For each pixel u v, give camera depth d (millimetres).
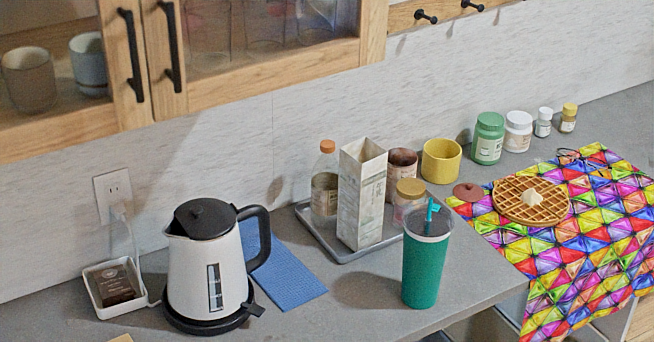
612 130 2175
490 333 2345
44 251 1608
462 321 2397
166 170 1659
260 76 1214
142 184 1646
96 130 1117
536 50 2062
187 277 1504
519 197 1910
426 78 1910
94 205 1612
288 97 1724
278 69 1224
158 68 1117
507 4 1920
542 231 1833
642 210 1904
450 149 1997
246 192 1804
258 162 1776
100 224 1644
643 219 1875
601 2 2096
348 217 1725
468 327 2422
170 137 1621
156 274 1693
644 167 2044
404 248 1568
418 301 1617
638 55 2304
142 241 1724
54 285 1660
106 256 1695
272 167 1805
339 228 1770
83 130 1107
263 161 1782
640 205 1918
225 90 1194
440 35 1860
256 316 1556
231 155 1726
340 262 1725
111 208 1615
